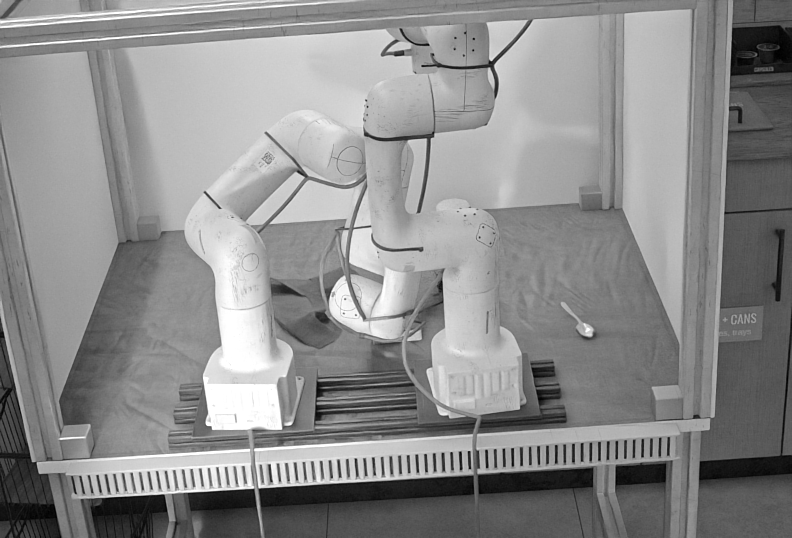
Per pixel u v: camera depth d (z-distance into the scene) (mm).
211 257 1892
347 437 1959
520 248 2482
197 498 3277
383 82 1791
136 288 2436
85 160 2385
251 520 3245
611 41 2474
